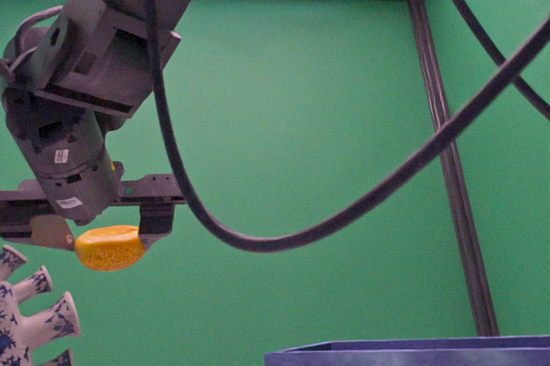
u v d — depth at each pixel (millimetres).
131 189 436
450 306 931
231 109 1045
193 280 898
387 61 1139
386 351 395
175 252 914
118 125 459
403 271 948
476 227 967
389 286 933
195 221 942
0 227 423
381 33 1169
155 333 856
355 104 1084
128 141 991
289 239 212
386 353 394
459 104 1027
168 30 340
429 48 1137
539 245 782
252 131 1030
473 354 356
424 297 932
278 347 869
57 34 331
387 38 1165
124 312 864
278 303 899
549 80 755
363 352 405
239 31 1127
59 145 340
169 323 865
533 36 183
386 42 1160
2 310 546
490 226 919
